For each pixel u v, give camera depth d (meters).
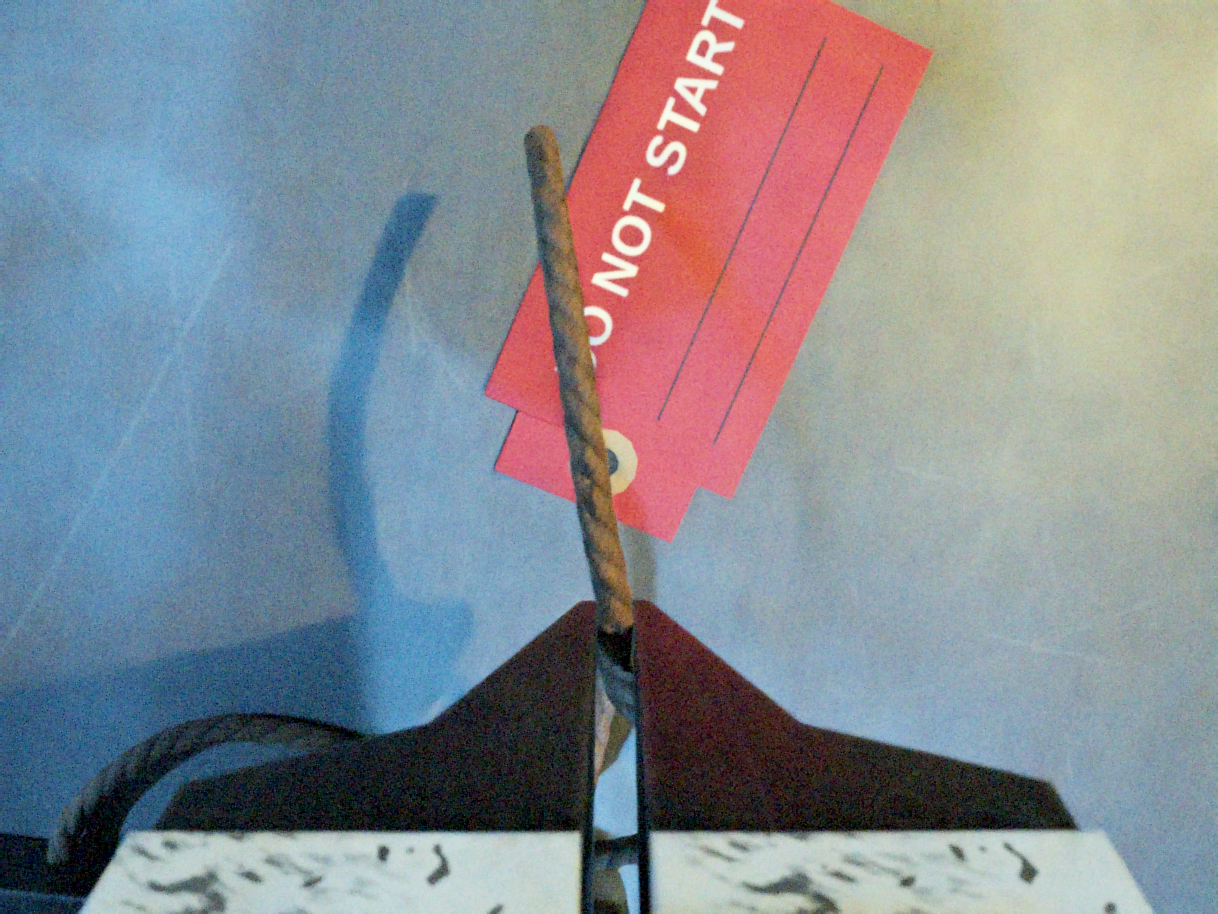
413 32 0.156
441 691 0.172
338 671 0.171
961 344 0.168
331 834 0.074
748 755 0.087
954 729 0.178
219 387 0.162
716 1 0.156
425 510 0.167
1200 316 0.169
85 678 0.169
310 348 0.162
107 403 0.162
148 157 0.156
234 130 0.156
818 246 0.163
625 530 0.170
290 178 0.158
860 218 0.164
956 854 0.072
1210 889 0.186
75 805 0.165
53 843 0.166
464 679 0.172
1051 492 0.173
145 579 0.167
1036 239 0.166
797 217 0.162
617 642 0.125
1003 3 0.160
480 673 0.172
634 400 0.165
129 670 0.169
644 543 0.170
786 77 0.159
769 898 0.068
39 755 0.170
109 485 0.164
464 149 0.159
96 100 0.155
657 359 0.164
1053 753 0.180
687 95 0.158
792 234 0.162
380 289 0.161
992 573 0.174
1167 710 0.180
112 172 0.156
